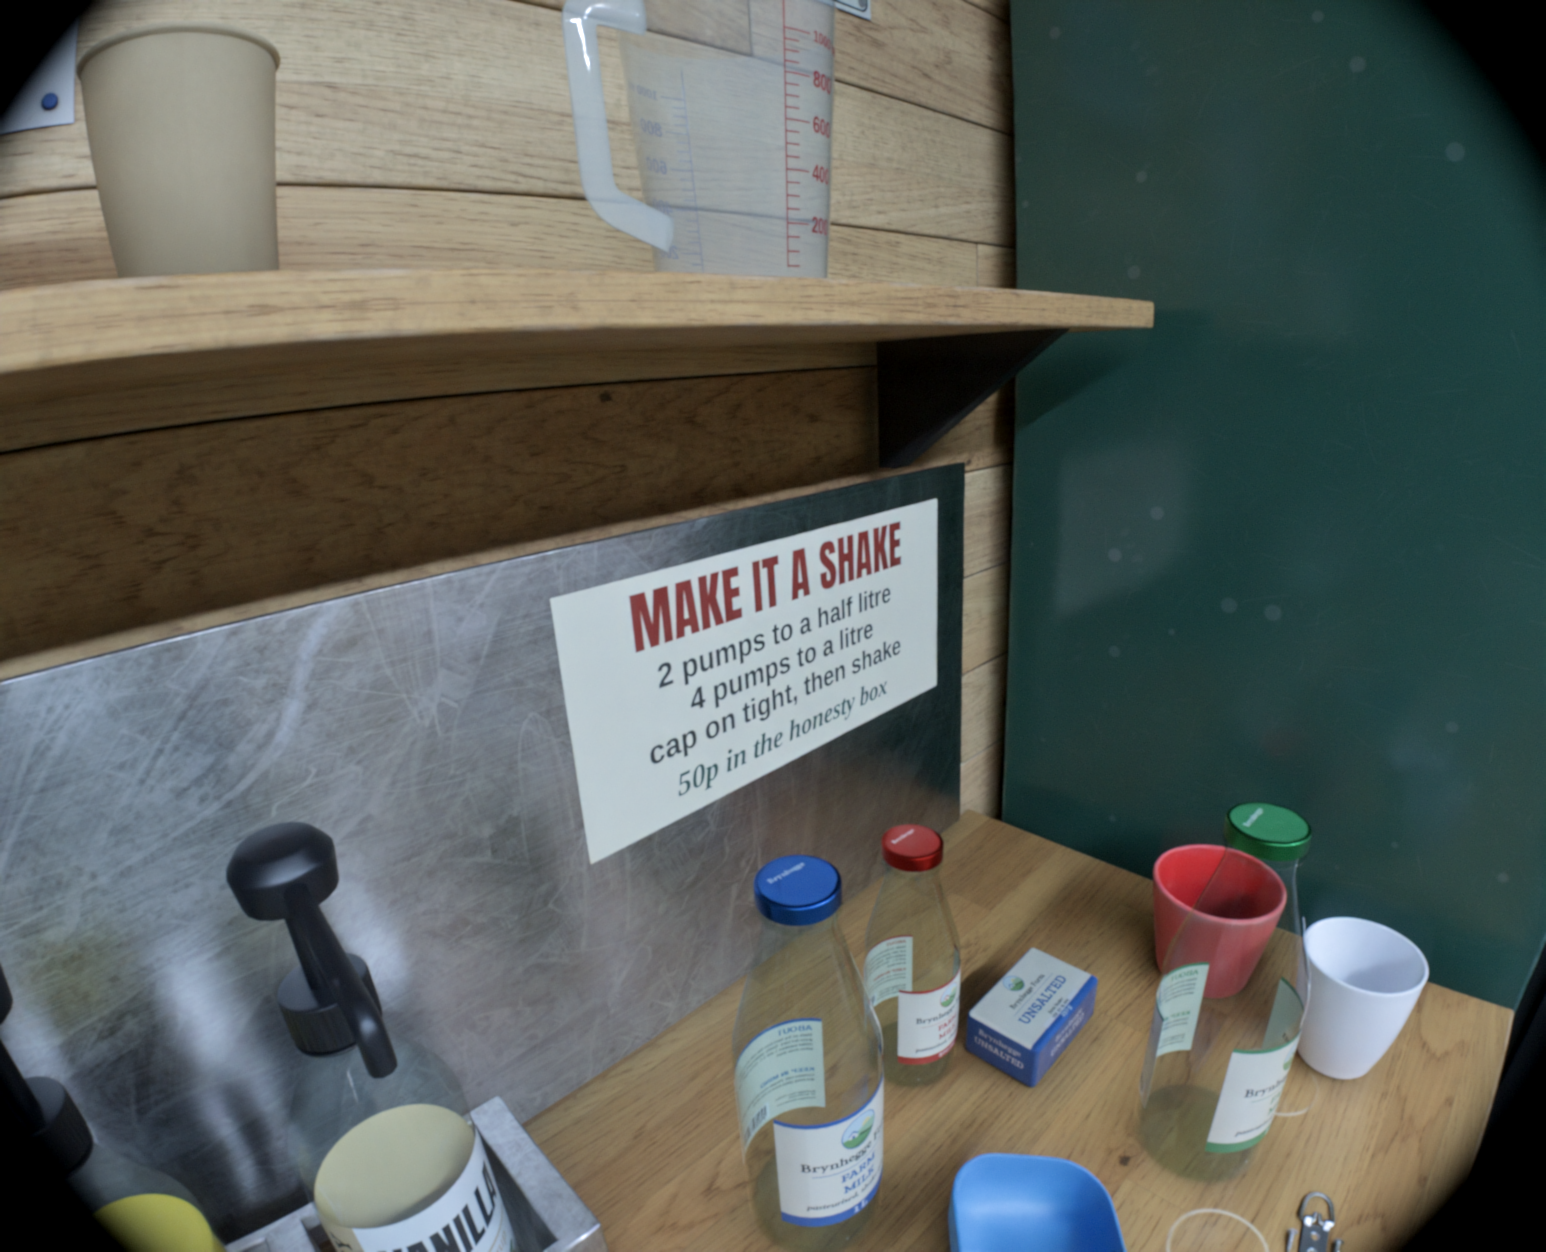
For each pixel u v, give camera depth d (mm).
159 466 359
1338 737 661
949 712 851
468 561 480
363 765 432
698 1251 453
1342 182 553
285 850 282
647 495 562
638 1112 559
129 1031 362
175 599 374
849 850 769
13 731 313
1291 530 652
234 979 398
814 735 699
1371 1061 503
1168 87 625
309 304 220
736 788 642
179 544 371
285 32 354
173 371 262
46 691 321
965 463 831
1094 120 680
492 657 476
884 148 665
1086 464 777
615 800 559
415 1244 312
